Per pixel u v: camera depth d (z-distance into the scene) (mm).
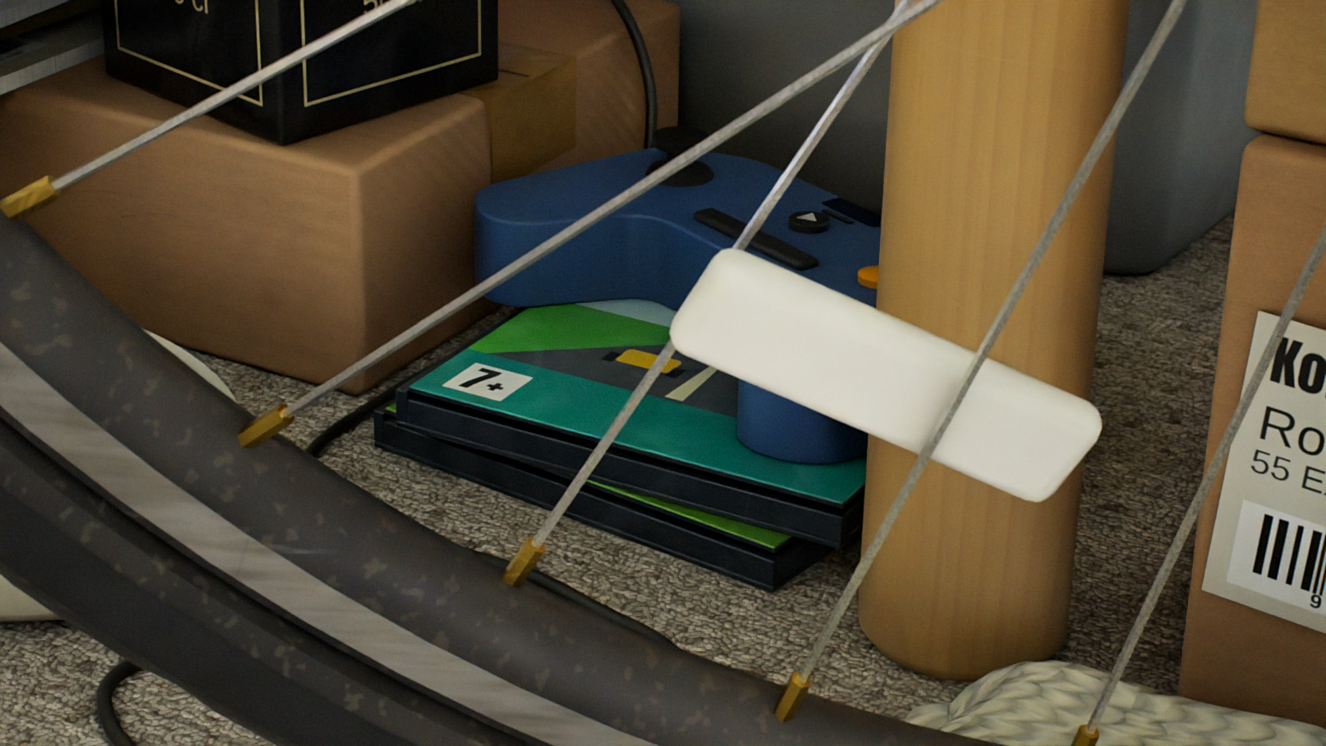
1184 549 734
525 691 508
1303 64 567
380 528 497
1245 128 927
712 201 807
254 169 795
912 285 633
